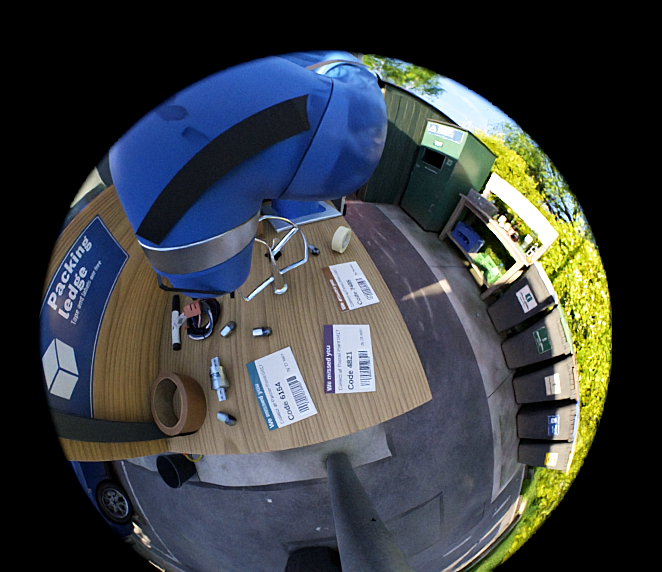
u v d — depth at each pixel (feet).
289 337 0.828
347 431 0.676
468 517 1.723
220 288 0.338
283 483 2.693
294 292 0.927
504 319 3.834
